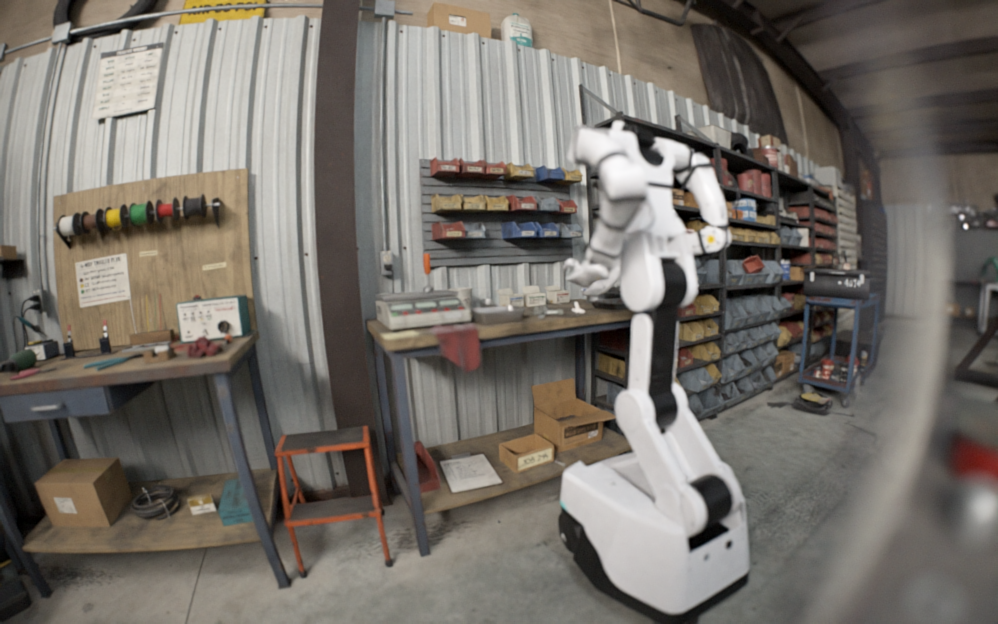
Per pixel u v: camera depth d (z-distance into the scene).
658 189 1.082
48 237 1.014
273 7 1.279
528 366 2.110
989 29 1.221
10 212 0.881
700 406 2.257
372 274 1.727
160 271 1.269
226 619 0.889
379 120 1.637
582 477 1.240
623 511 1.033
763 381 2.638
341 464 1.756
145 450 1.313
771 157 2.561
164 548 0.907
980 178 3.391
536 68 1.937
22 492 0.957
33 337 1.016
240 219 1.400
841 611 0.074
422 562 1.304
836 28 2.650
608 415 1.741
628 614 0.983
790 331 3.056
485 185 1.858
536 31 2.057
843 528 1.091
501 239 1.941
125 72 1.038
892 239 5.384
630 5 1.797
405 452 1.260
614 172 0.810
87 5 0.910
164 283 1.284
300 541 1.377
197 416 1.437
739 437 2.087
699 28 2.674
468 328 1.280
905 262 5.184
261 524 1.054
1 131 0.756
